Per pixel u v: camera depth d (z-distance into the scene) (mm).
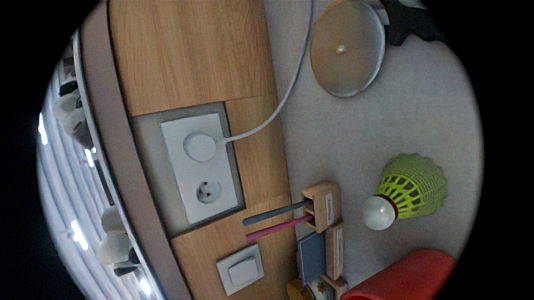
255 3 283
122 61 214
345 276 296
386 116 182
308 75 257
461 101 123
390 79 169
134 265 233
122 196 227
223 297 335
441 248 159
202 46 257
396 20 136
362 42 173
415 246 184
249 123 310
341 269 287
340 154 246
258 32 293
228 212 328
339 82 211
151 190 264
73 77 174
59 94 169
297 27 247
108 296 218
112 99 207
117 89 208
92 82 193
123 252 224
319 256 284
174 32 237
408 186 180
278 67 306
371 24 159
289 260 402
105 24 188
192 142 237
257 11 287
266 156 335
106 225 212
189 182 271
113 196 213
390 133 183
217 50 268
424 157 160
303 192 260
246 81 297
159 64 235
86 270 203
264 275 374
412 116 161
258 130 291
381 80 177
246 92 299
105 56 195
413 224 183
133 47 217
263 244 361
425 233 173
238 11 273
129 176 228
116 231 218
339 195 262
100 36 188
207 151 248
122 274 226
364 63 178
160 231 255
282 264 393
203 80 266
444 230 155
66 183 185
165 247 261
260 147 326
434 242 165
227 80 282
